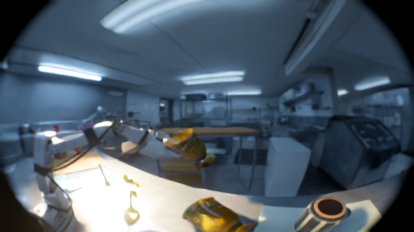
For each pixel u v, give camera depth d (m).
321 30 0.427
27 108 0.605
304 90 1.687
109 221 0.113
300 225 0.092
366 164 0.448
